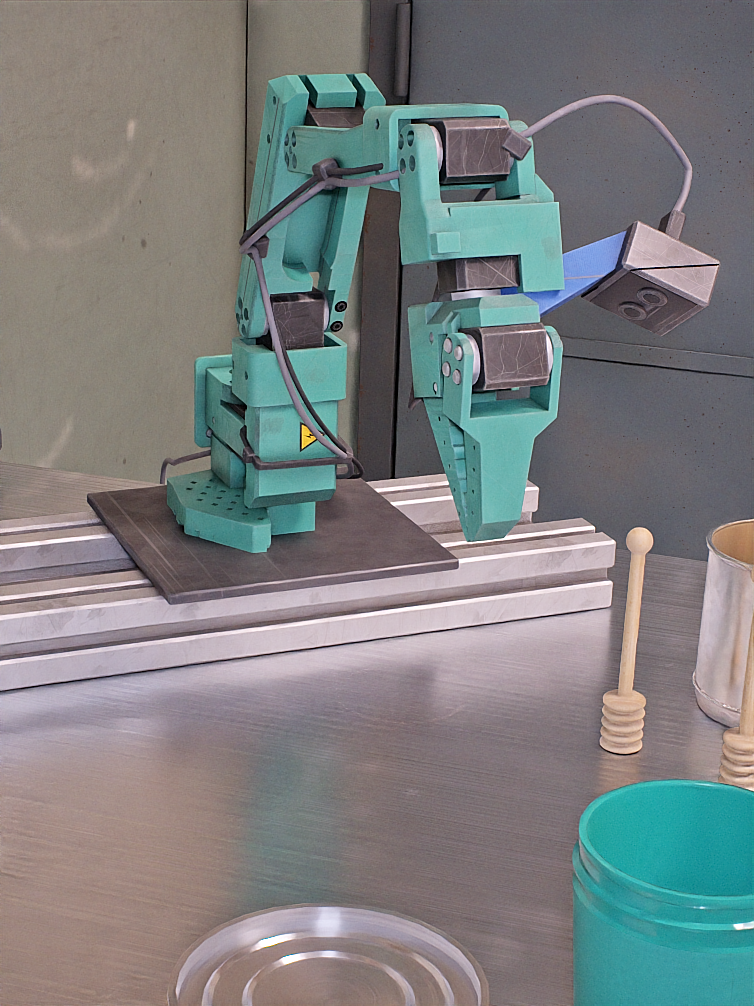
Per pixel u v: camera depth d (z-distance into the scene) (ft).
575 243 7.409
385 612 3.491
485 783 3.013
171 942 2.575
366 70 7.482
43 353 6.320
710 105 7.100
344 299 3.340
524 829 2.884
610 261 2.723
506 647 3.492
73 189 6.367
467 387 2.588
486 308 2.584
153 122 6.883
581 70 7.203
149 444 7.224
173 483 3.637
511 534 3.642
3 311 6.029
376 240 7.632
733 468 7.490
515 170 2.667
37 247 6.184
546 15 7.180
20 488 4.184
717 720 3.235
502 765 3.070
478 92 7.344
